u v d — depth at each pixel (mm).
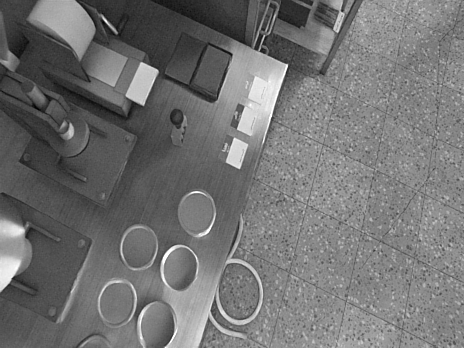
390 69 1838
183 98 761
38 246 640
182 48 790
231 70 788
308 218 1588
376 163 1687
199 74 763
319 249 1554
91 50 717
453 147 1744
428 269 1568
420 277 1556
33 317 623
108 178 685
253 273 1492
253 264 1514
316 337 1455
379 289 1528
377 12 1933
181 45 792
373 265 1554
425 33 1920
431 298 1535
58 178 677
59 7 604
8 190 679
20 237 466
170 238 679
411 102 1795
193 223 649
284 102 1736
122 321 626
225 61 777
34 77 747
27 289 610
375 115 1757
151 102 752
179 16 816
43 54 678
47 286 623
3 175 686
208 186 712
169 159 721
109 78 703
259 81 785
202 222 651
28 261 561
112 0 814
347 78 1801
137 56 723
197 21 890
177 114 647
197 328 640
